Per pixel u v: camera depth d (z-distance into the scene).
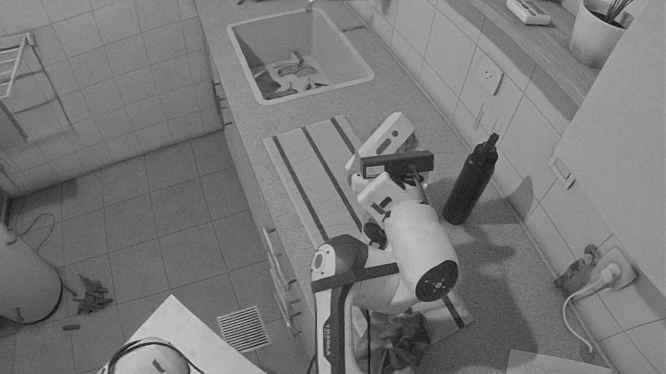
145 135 2.158
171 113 2.126
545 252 0.950
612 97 0.332
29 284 1.420
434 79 1.242
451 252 0.541
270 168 1.092
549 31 0.593
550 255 0.932
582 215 0.793
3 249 1.273
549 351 0.795
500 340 0.820
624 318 0.713
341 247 0.567
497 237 0.989
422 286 0.527
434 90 1.263
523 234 0.996
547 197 0.901
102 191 2.079
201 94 2.119
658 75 0.282
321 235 0.974
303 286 0.897
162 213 2.021
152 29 1.683
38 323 1.573
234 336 1.661
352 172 0.741
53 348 1.511
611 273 0.688
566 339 0.810
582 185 0.405
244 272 1.856
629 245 0.351
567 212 0.841
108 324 1.625
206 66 1.993
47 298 1.545
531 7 0.600
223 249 1.922
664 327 0.635
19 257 1.364
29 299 1.439
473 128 1.129
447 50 1.125
